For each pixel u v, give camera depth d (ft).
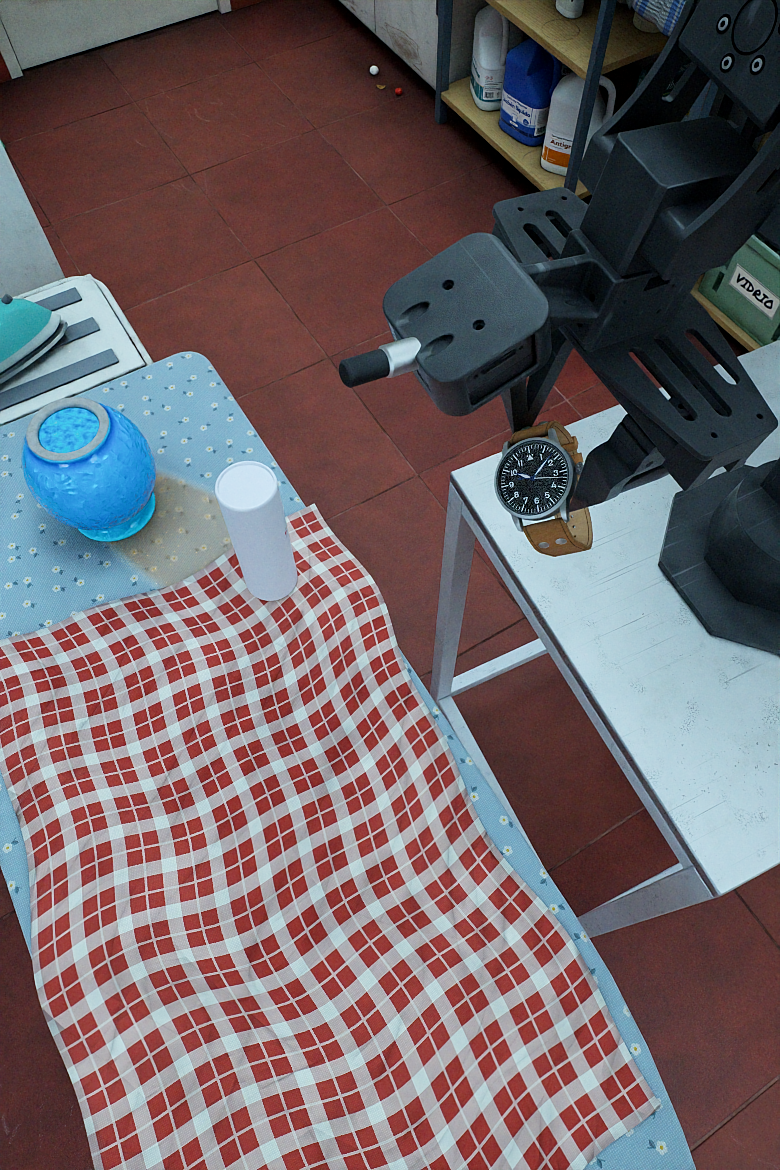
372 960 1.933
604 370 0.979
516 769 4.992
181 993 1.904
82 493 2.230
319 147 8.111
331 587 2.433
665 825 2.185
